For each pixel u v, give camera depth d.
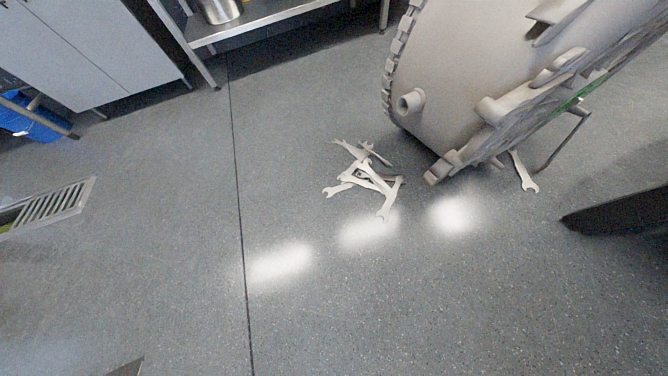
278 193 0.686
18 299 0.629
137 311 0.549
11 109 0.896
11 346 0.553
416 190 0.608
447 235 0.524
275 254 0.572
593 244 0.462
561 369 0.367
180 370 0.461
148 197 0.777
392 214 0.579
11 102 0.883
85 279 0.628
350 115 0.843
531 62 0.265
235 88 1.127
